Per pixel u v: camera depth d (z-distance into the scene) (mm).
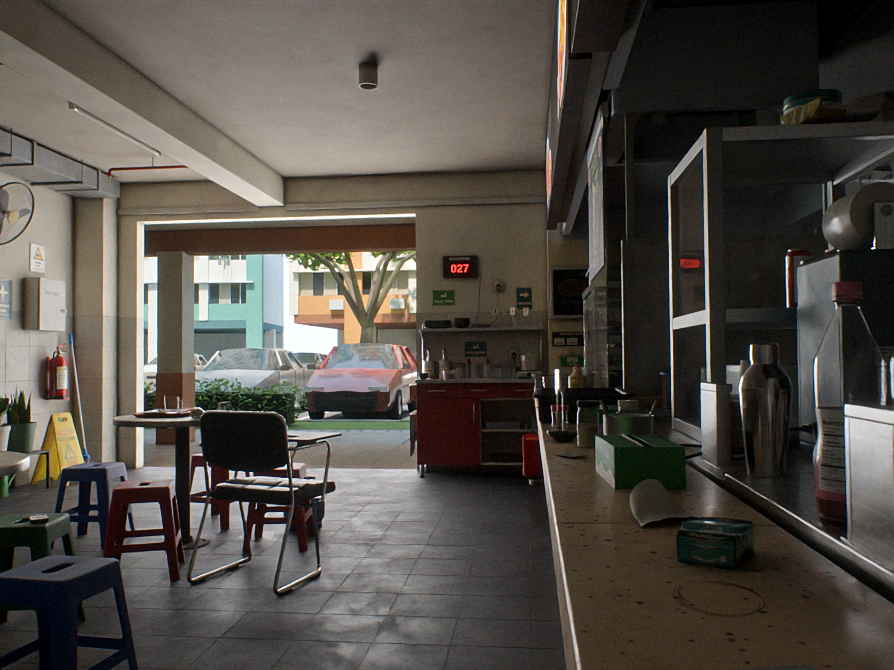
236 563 3868
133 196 7472
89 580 2203
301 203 7283
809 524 901
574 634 601
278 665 2624
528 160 6705
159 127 4817
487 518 4992
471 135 5936
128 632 2339
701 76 2965
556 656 2684
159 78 4682
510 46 4242
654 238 2998
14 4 3464
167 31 4013
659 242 2999
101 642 2400
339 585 3543
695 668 533
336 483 6439
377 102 5153
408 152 6413
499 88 4903
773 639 586
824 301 1369
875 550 736
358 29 4007
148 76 4648
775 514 1023
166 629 2983
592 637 593
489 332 7052
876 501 732
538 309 7007
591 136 3597
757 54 2944
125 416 4364
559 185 4498
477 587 3496
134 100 4514
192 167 5803
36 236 6698
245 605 3267
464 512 5191
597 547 872
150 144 5175
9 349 6335
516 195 7058
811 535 893
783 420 1234
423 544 4310
